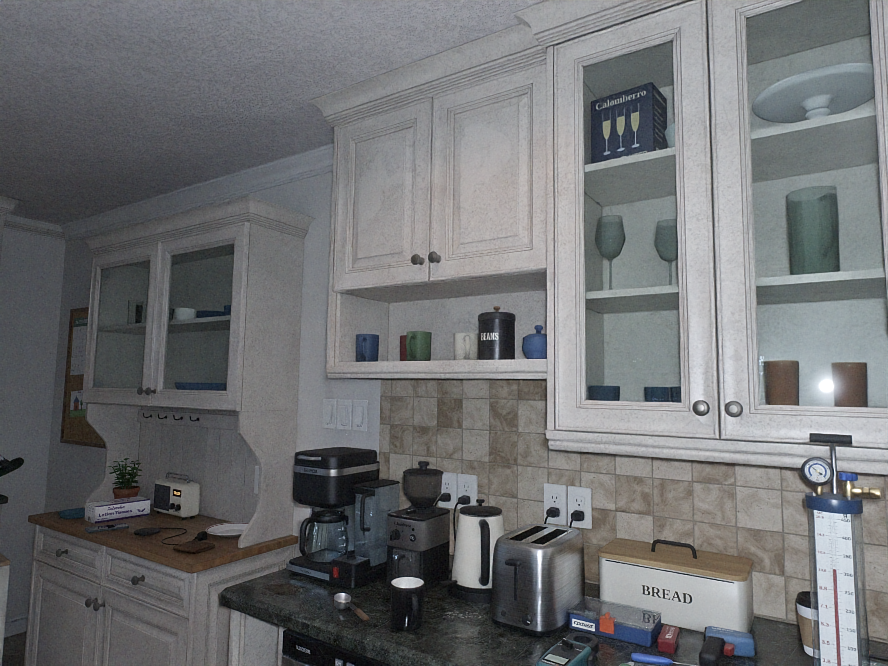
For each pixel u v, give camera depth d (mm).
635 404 1301
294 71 1790
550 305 1430
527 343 1582
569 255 1417
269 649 1622
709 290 1235
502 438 1845
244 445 2518
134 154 2459
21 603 3377
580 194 1418
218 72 1802
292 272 2380
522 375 1514
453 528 1818
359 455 1726
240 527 2385
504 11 1489
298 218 2371
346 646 1295
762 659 1192
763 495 1437
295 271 2394
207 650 1974
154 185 2840
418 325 2054
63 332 3561
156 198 2998
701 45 1290
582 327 1385
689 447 1228
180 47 1671
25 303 3455
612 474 1645
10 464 2874
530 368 1499
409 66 1738
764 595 1417
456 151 1700
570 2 1427
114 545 2181
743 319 1192
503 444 1841
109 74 1824
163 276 2474
